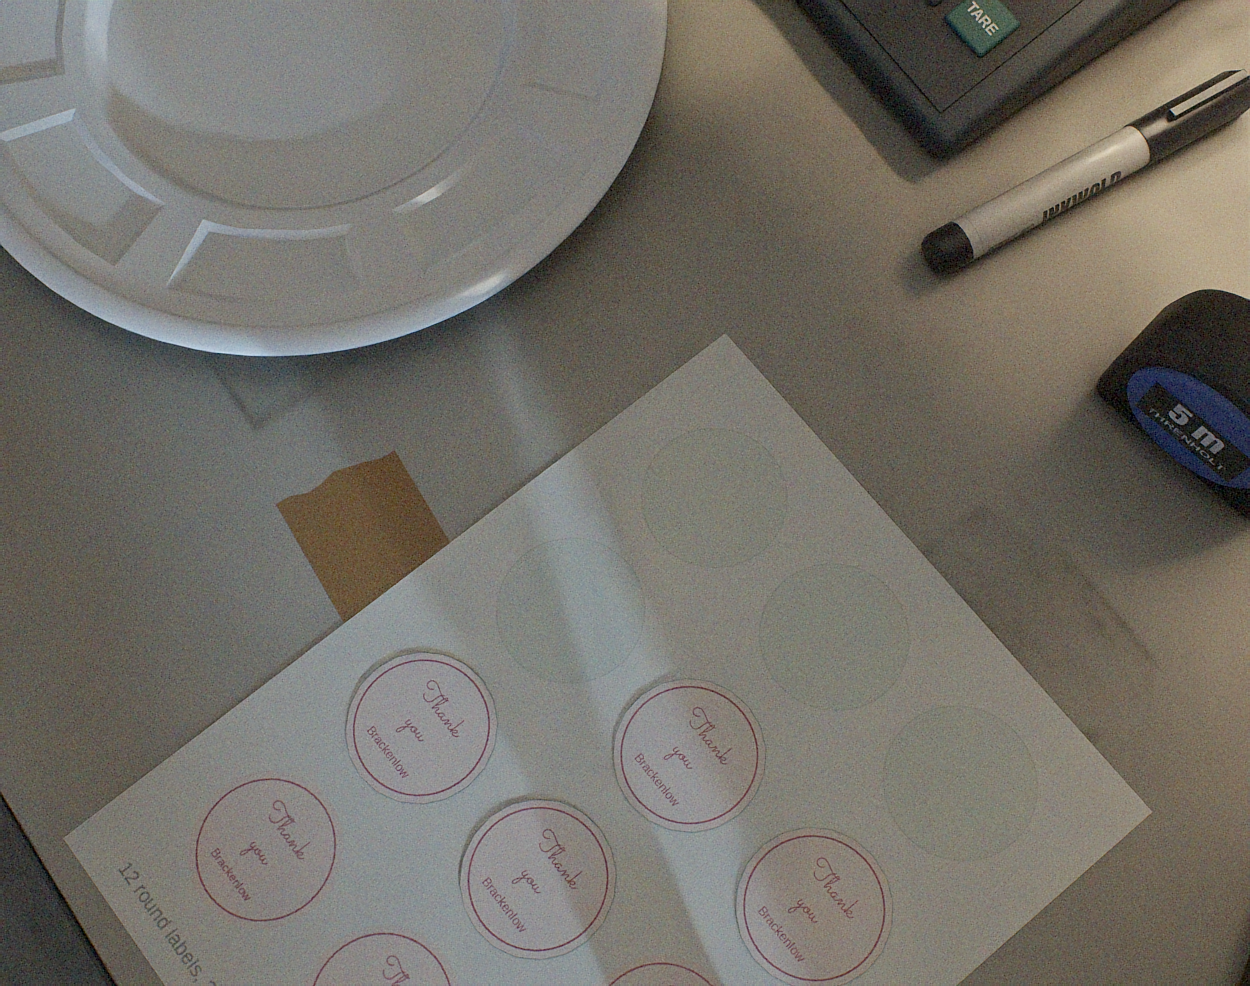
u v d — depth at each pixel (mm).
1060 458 512
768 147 545
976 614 497
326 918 472
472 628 497
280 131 539
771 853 476
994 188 540
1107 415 516
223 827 480
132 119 541
